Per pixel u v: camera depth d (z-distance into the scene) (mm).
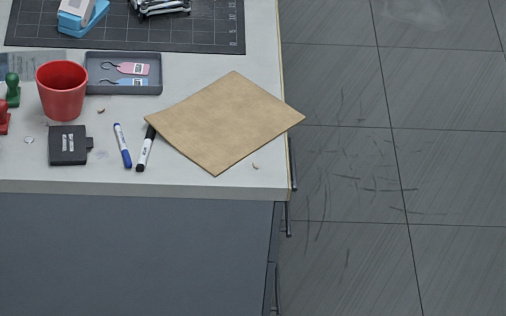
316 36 4476
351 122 4126
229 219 2565
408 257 3676
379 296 3551
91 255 2624
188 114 2651
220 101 2692
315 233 3724
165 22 2897
